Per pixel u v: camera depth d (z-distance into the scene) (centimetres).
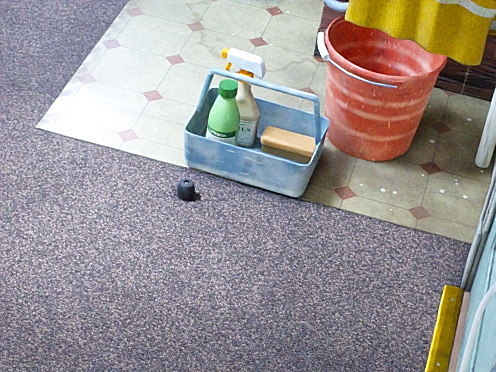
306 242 240.6
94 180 248.2
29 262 226.9
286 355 215.8
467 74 285.0
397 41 268.7
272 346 217.2
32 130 259.0
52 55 282.6
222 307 223.6
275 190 250.7
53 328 214.3
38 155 252.5
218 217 243.5
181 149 259.2
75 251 230.8
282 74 286.4
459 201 256.0
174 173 253.0
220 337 217.5
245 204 247.7
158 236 237.0
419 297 231.6
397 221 248.5
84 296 221.6
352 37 267.4
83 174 249.3
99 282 225.0
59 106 266.5
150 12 302.0
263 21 304.6
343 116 258.4
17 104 265.8
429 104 283.8
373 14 220.7
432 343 222.0
